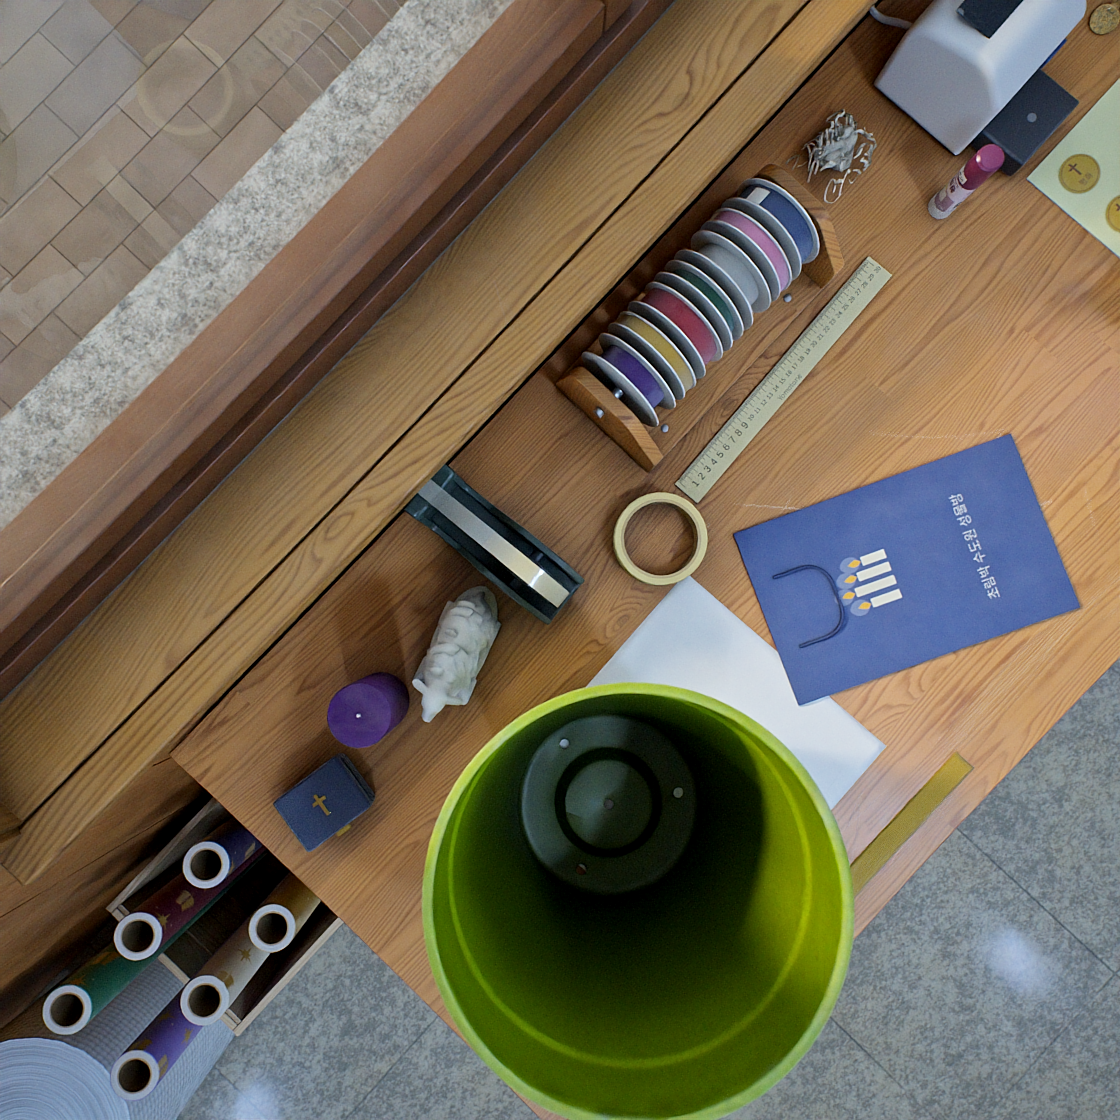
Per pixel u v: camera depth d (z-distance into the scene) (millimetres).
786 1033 601
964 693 882
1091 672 883
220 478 709
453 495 870
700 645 883
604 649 883
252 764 878
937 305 896
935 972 1739
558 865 869
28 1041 1241
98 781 708
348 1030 1732
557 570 867
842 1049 1734
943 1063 1733
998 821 1750
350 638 882
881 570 883
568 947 768
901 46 834
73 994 1035
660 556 886
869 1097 1731
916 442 891
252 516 716
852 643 880
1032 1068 1734
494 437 890
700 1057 637
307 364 681
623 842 859
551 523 887
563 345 894
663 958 756
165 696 711
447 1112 1728
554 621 883
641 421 848
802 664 879
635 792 861
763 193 785
